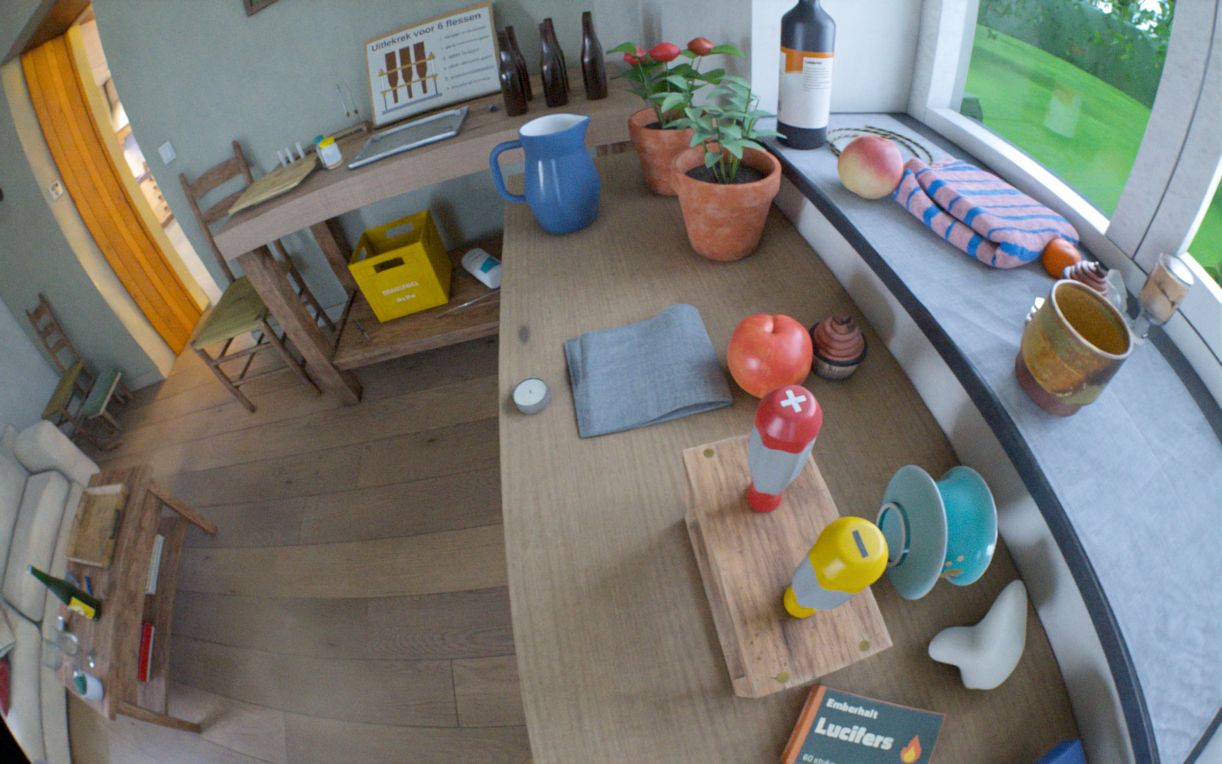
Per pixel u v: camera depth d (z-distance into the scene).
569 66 1.391
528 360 0.517
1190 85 0.182
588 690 0.283
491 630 0.993
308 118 1.231
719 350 0.505
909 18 0.591
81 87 0.786
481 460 1.349
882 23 0.598
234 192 1.295
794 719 0.253
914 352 0.439
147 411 1.581
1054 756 0.139
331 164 1.013
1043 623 0.254
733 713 0.263
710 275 0.593
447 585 1.076
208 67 0.914
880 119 0.695
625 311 0.559
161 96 0.874
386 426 1.457
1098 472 0.235
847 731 0.225
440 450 1.381
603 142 1.062
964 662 0.229
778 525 0.252
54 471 0.854
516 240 0.691
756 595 0.225
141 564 0.714
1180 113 0.213
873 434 0.414
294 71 1.088
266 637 0.904
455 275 1.633
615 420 0.447
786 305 0.545
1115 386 0.282
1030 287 0.373
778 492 0.233
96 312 1.276
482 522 1.207
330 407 1.531
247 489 1.274
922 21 0.587
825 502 0.258
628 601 0.332
